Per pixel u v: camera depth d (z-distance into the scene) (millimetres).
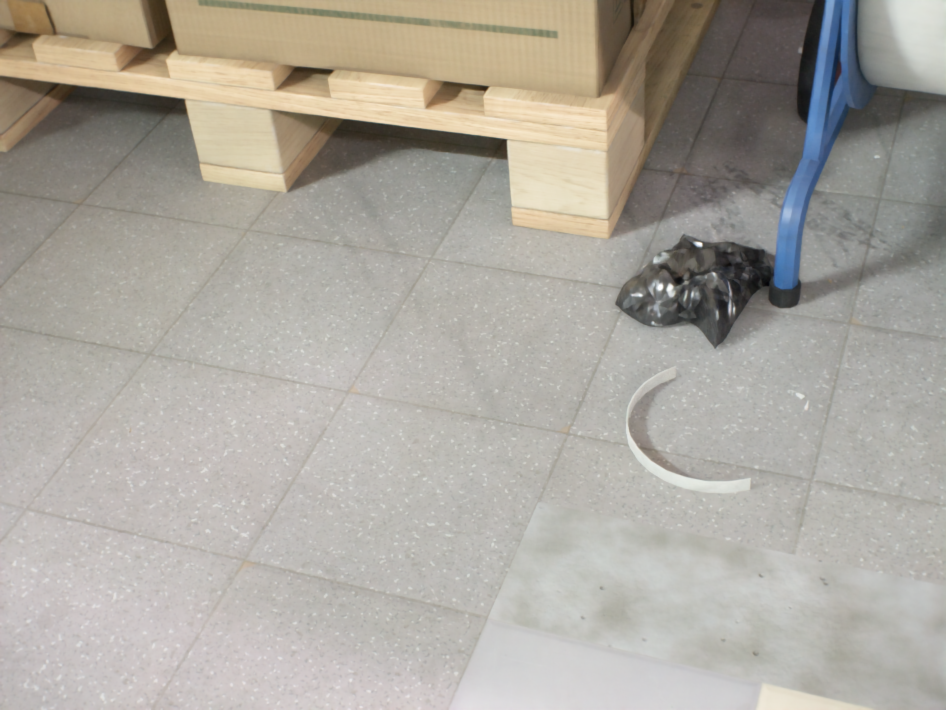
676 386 1185
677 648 978
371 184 1458
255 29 1352
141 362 1263
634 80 1341
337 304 1307
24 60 1465
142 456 1169
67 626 1035
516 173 1338
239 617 1029
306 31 1335
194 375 1244
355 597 1035
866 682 945
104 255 1396
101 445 1183
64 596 1057
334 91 1349
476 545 1065
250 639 1013
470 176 1455
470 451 1144
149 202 1463
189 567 1070
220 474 1145
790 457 1111
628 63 1320
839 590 1006
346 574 1053
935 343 1202
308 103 1370
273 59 1369
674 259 1276
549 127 1291
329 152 1512
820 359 1197
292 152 1454
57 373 1260
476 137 1513
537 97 1285
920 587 1003
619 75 1304
